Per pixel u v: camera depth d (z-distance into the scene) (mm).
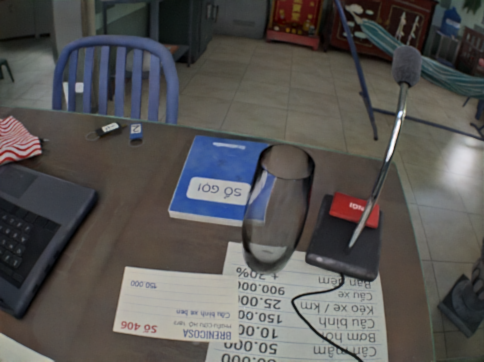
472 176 1935
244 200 469
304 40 3452
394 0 2936
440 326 1061
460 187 1817
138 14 2305
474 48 3023
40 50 3182
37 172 454
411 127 2352
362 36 3305
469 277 1258
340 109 2409
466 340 988
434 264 1326
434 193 1741
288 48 3462
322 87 2695
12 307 272
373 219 427
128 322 316
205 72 2698
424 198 1697
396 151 2046
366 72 3189
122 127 605
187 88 2430
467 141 2339
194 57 2796
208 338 315
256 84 2589
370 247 402
